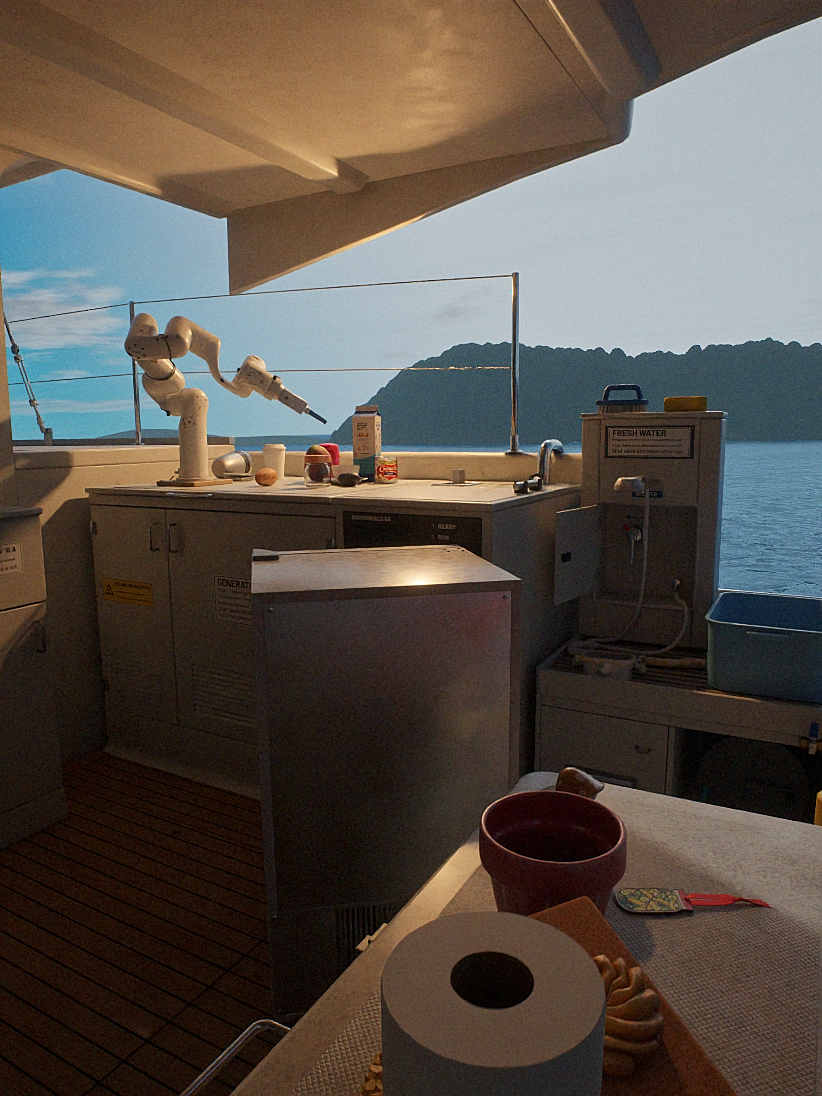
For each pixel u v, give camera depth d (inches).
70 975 60.14
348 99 80.33
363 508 79.13
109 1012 56.18
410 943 15.47
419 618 52.05
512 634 53.67
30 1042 52.95
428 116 85.05
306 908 53.53
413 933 15.79
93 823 84.89
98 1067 50.92
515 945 15.37
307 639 50.63
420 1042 12.83
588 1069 13.02
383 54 70.46
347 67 72.99
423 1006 13.69
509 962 15.09
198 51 69.06
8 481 91.56
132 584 98.28
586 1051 12.89
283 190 111.04
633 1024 18.56
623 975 19.98
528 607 82.70
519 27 65.58
